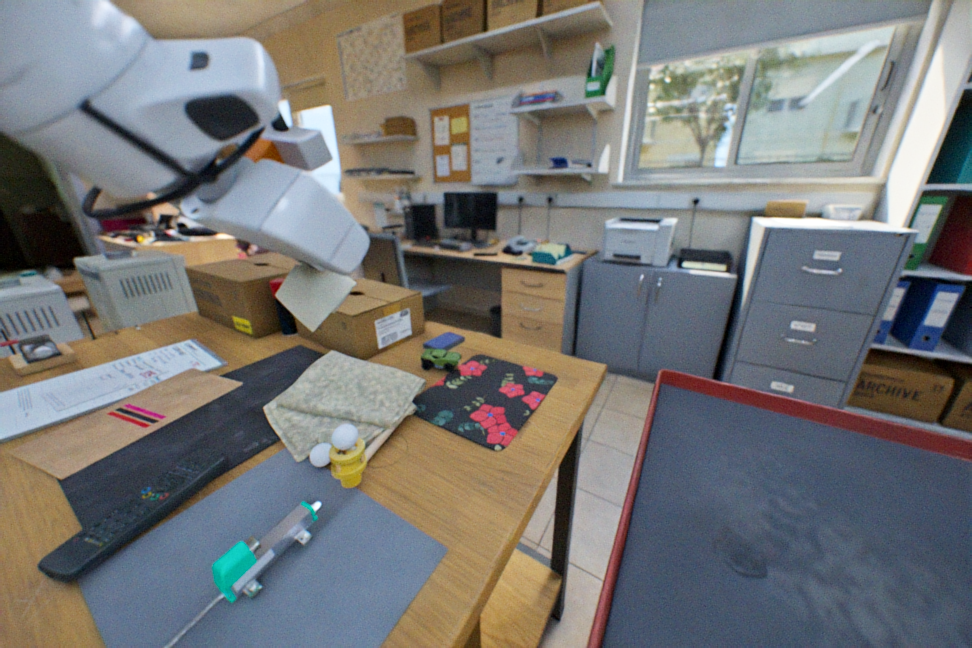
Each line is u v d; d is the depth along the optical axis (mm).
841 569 349
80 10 152
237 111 189
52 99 152
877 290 1346
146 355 756
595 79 1936
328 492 418
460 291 3276
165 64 182
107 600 310
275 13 3298
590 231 2462
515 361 734
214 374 690
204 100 179
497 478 439
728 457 494
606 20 1948
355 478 423
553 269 1901
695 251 2074
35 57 144
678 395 641
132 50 168
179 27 3570
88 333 2888
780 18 1714
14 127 157
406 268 2971
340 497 411
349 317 701
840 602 321
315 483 431
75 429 529
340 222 241
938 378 1542
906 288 1503
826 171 1839
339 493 417
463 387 635
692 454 500
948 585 334
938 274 1438
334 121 3473
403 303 801
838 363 1477
